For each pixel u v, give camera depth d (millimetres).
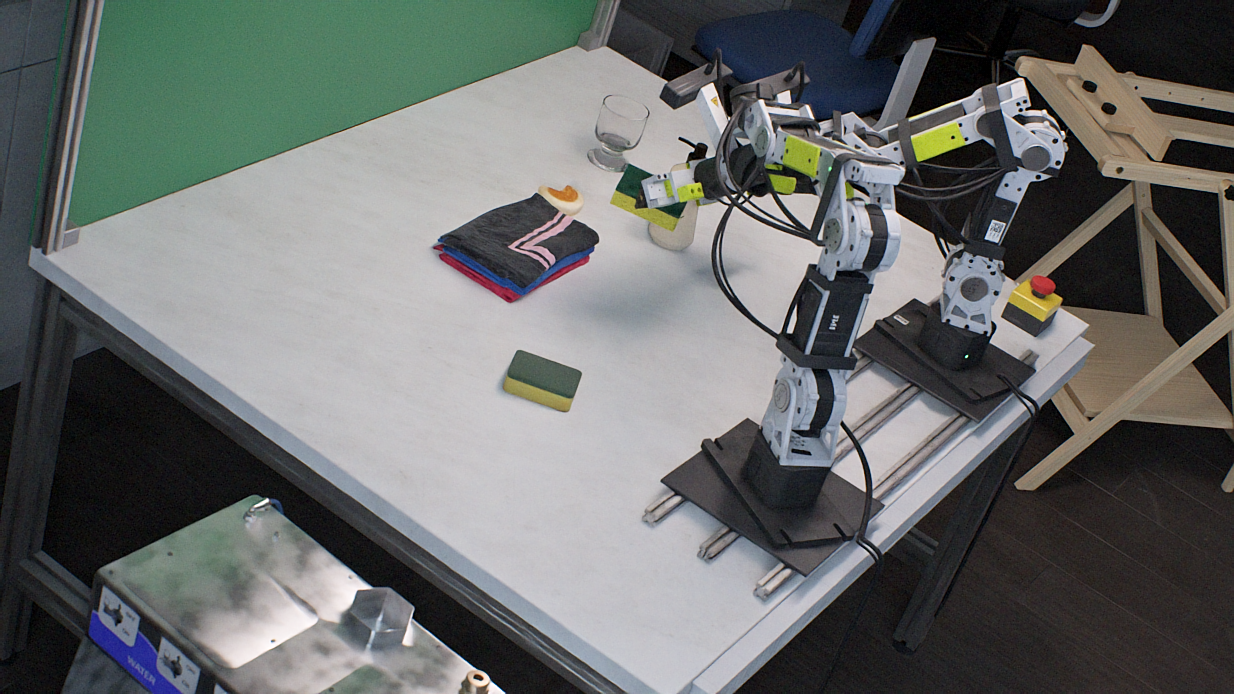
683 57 5536
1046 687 3717
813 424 2508
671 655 2313
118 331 2584
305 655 2019
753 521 2532
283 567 2118
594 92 3491
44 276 2616
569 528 2454
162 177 2780
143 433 3560
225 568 2089
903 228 3407
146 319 2553
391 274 2813
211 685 1967
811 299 2470
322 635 2050
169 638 1986
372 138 3122
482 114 3298
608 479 2562
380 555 3477
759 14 4870
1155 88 4258
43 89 3112
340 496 2468
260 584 2085
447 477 2467
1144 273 4606
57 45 3084
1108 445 4527
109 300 2564
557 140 3299
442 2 3161
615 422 2672
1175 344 4601
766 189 2726
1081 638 3878
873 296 3174
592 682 2326
